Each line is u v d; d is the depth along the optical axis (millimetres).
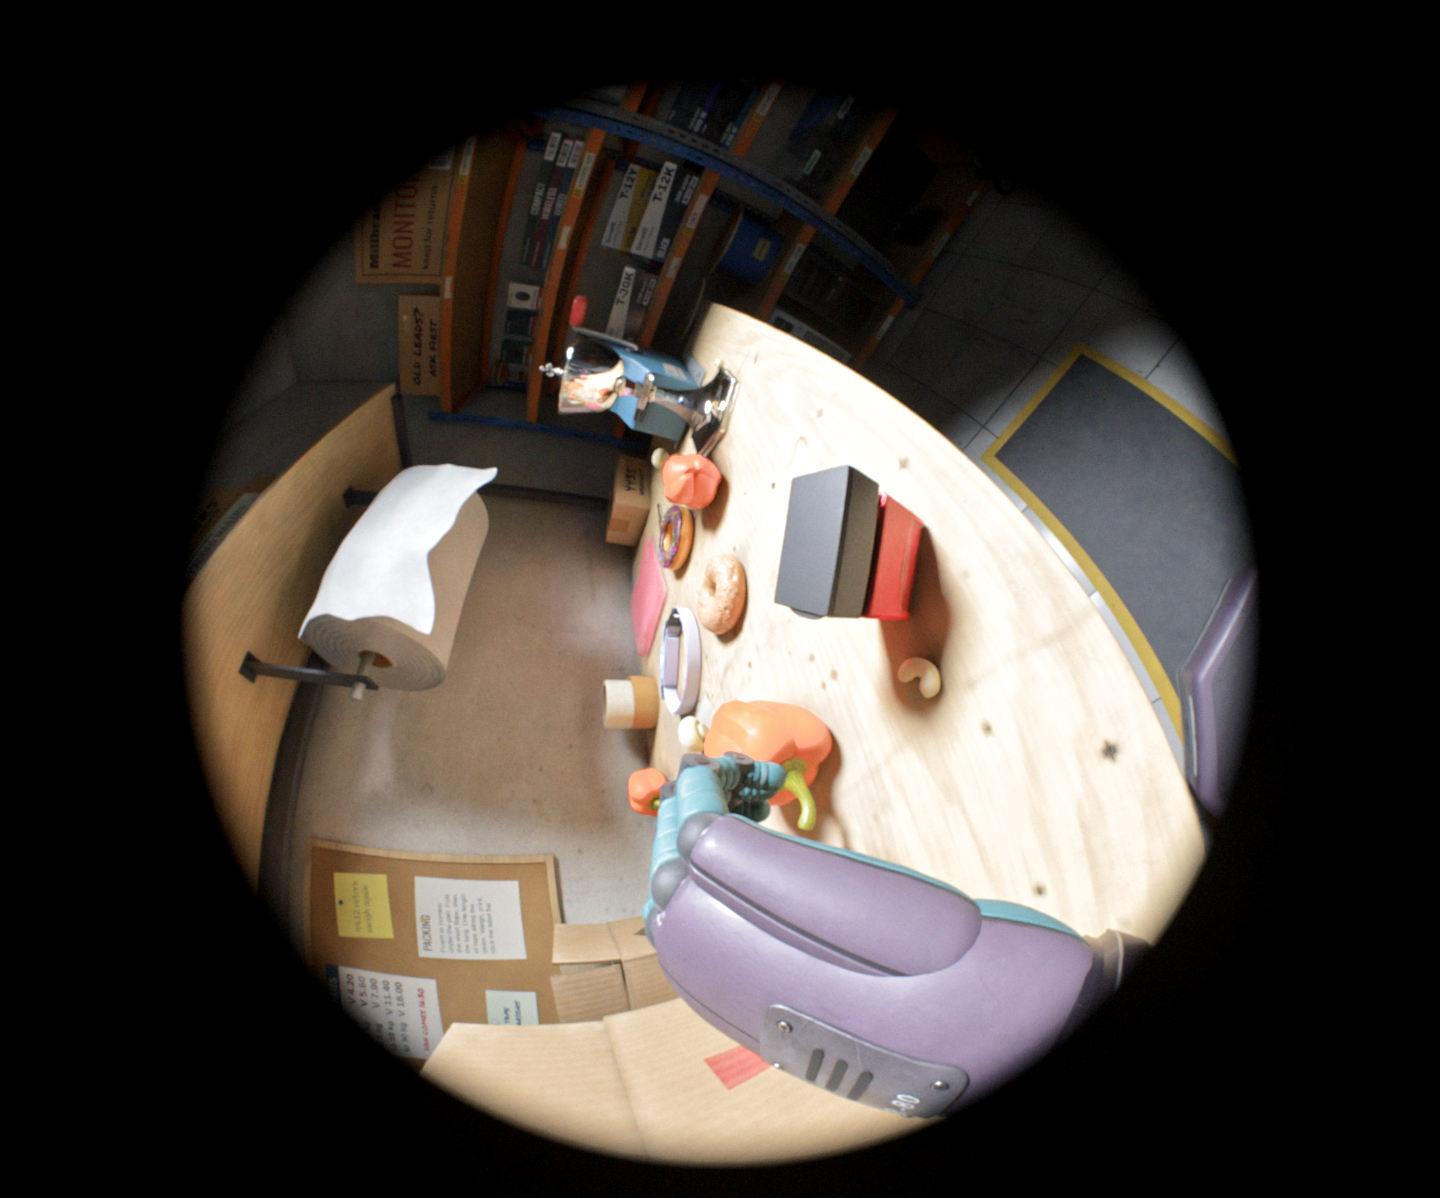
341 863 253
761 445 319
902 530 144
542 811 497
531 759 542
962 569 137
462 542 483
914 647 161
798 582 141
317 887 204
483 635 629
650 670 648
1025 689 105
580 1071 64
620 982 219
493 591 698
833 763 205
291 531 290
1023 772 99
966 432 801
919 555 160
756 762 120
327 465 350
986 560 125
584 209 631
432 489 402
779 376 292
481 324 928
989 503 122
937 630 149
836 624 216
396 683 417
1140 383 304
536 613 721
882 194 570
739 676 330
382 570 296
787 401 279
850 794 187
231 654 174
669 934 58
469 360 965
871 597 140
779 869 53
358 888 249
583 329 495
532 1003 277
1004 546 117
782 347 287
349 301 554
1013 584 113
